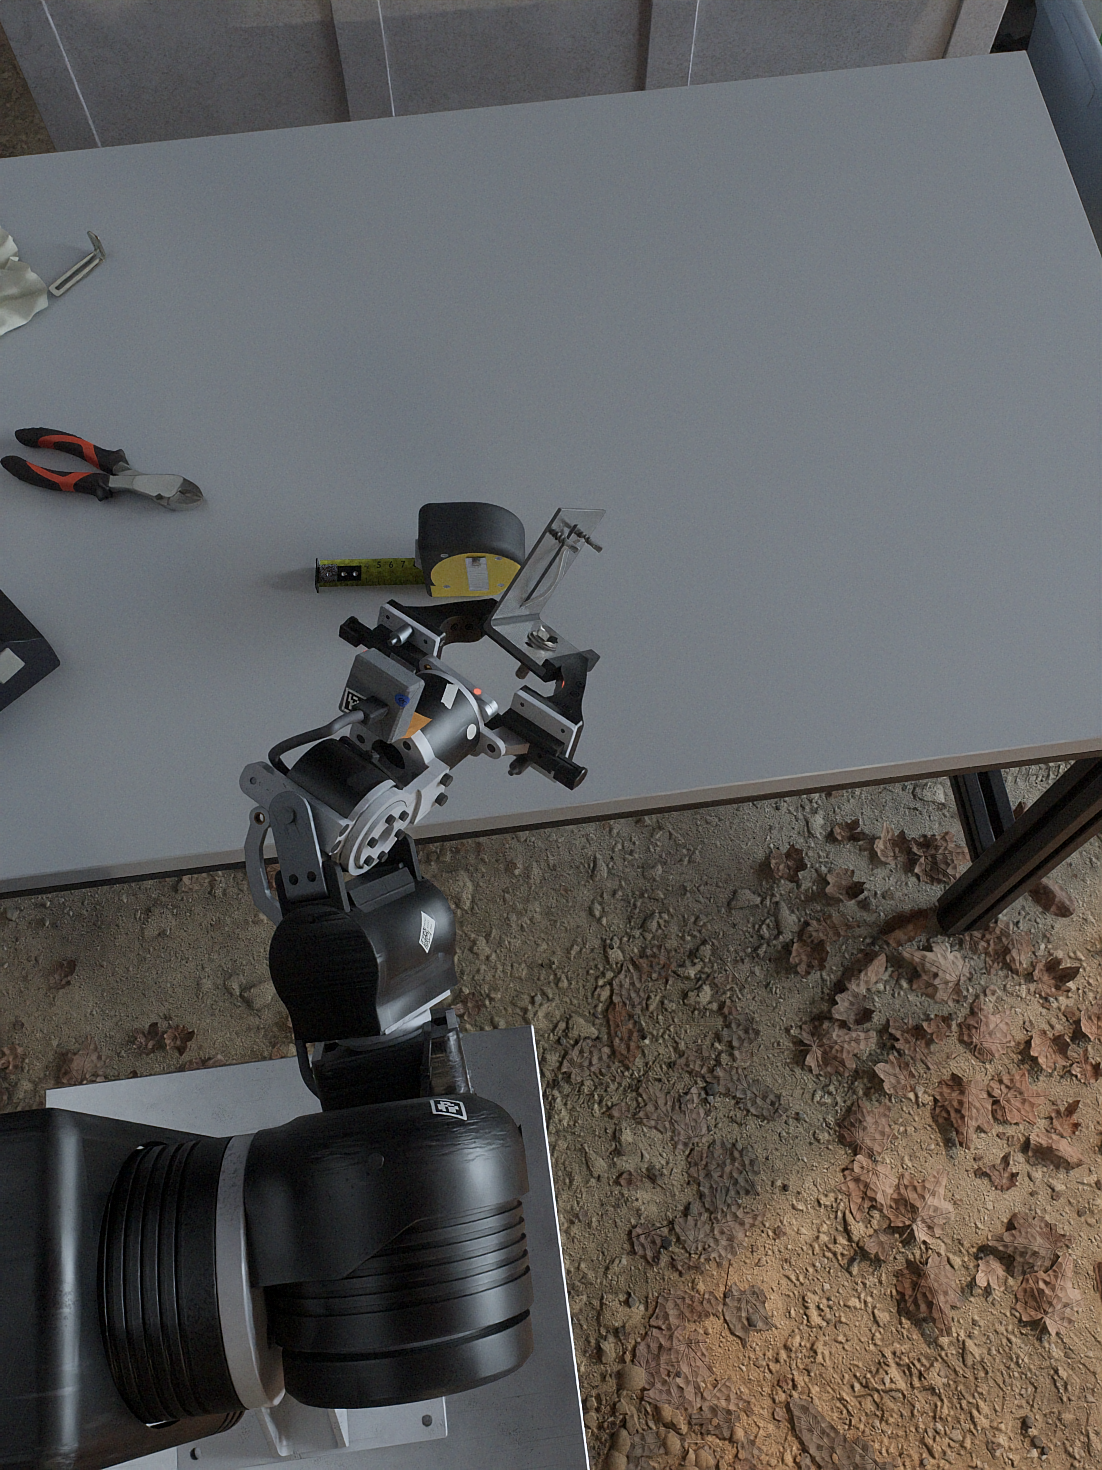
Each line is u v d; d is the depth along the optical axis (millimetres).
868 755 1055
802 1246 1618
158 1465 1111
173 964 1750
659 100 1312
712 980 1739
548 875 1793
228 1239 475
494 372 1192
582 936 1762
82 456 1148
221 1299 468
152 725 1067
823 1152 1659
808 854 1802
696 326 1210
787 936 1760
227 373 1194
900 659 1085
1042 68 1934
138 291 1228
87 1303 459
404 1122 488
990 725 1063
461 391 1185
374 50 1491
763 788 1065
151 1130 536
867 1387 1561
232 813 1039
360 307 1220
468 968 1747
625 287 1227
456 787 1046
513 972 1744
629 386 1186
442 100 1568
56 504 1144
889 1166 1650
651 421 1172
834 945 1755
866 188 1269
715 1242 1617
